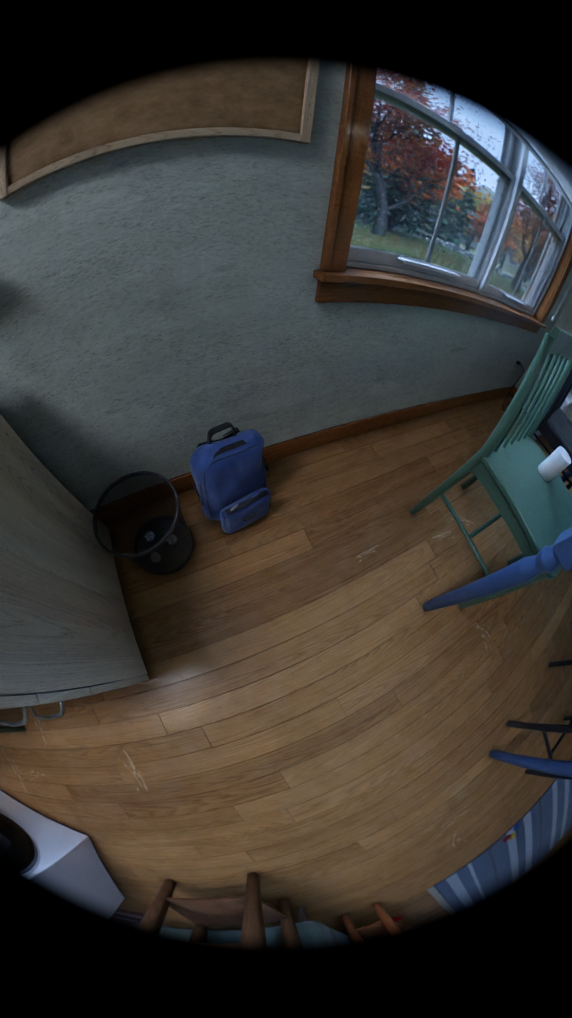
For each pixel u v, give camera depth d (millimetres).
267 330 614
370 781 563
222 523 865
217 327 554
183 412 735
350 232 406
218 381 696
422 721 668
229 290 481
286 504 1043
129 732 612
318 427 1080
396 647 805
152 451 804
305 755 624
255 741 645
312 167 247
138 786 506
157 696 691
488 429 1374
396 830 420
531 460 655
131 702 668
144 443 761
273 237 395
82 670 406
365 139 164
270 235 389
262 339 634
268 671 762
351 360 819
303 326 641
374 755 616
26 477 455
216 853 373
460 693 707
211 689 722
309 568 931
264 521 1006
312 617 852
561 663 630
